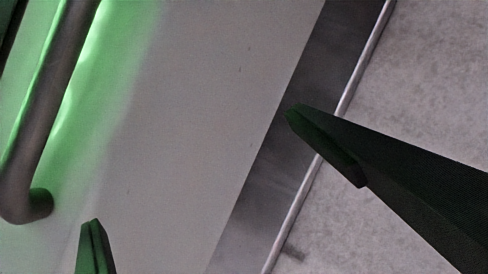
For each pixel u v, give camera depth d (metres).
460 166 0.098
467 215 0.088
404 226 0.363
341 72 0.373
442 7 0.359
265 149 0.394
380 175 0.109
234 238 0.401
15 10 0.195
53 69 0.148
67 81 0.151
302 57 0.386
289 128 0.387
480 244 0.083
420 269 0.357
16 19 0.194
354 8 0.371
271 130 0.393
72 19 0.146
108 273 0.131
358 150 0.117
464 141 0.349
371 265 0.371
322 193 0.388
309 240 0.390
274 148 0.391
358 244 0.375
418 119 0.362
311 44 0.383
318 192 0.389
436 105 0.358
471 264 0.090
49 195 0.177
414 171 0.103
